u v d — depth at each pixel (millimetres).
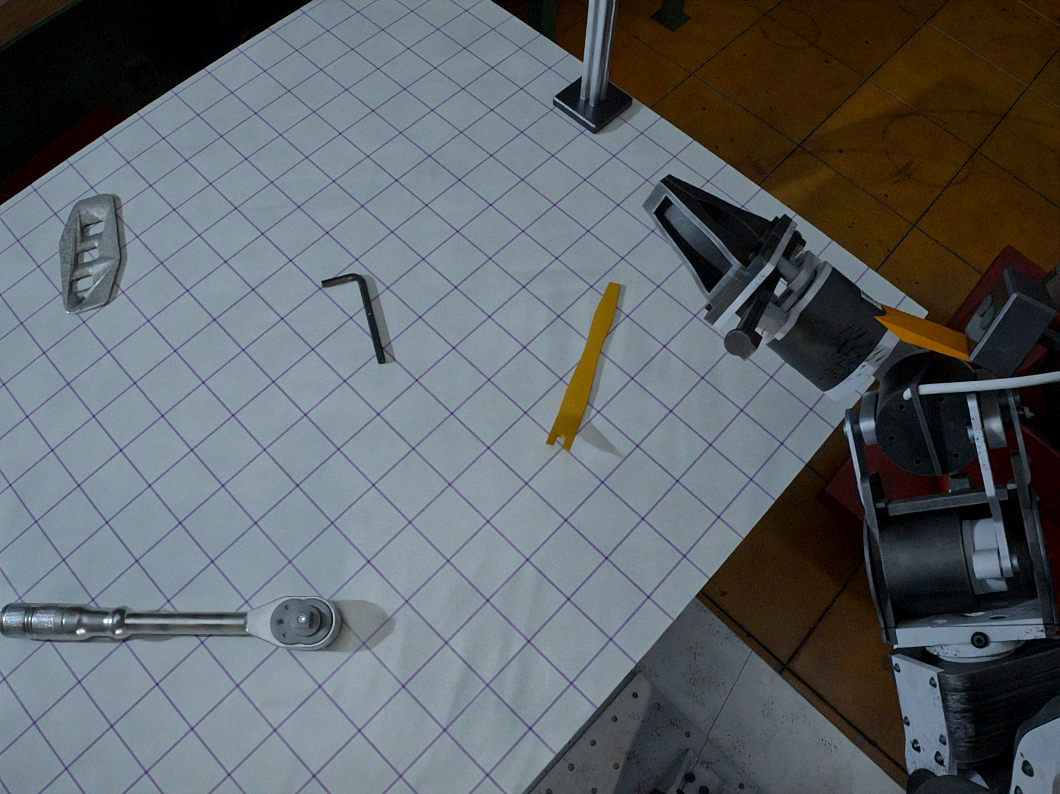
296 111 766
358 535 588
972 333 379
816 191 1751
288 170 733
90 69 1506
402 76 790
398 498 601
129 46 1541
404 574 576
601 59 709
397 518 594
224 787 509
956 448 389
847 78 1913
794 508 1431
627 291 687
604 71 733
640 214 724
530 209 722
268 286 678
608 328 667
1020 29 2037
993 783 362
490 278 688
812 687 1296
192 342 652
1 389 627
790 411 643
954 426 384
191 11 1381
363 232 705
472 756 525
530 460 618
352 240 701
